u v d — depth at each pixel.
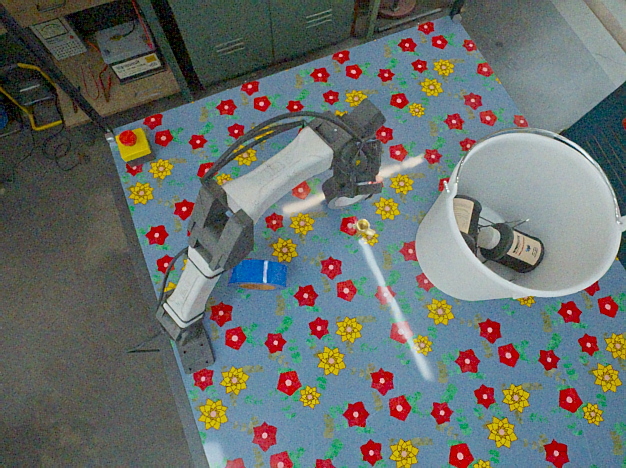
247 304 0.870
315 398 0.814
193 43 1.722
